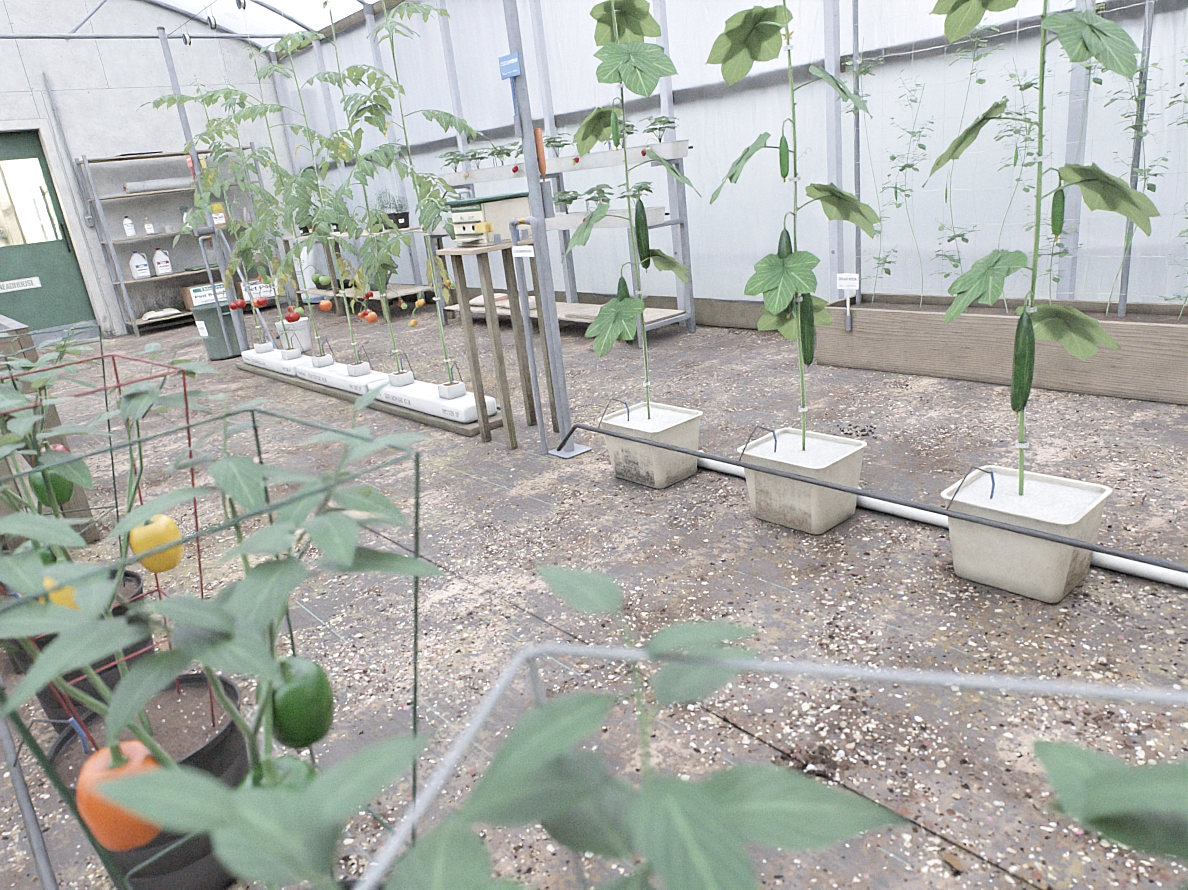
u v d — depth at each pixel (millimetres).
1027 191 3517
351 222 4449
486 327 6635
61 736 1426
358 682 2013
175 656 578
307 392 5148
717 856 322
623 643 2035
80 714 1897
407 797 1612
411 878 341
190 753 1332
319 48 8499
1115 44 1614
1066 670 1740
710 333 5394
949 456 2929
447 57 6835
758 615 2086
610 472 3179
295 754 1779
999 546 2014
